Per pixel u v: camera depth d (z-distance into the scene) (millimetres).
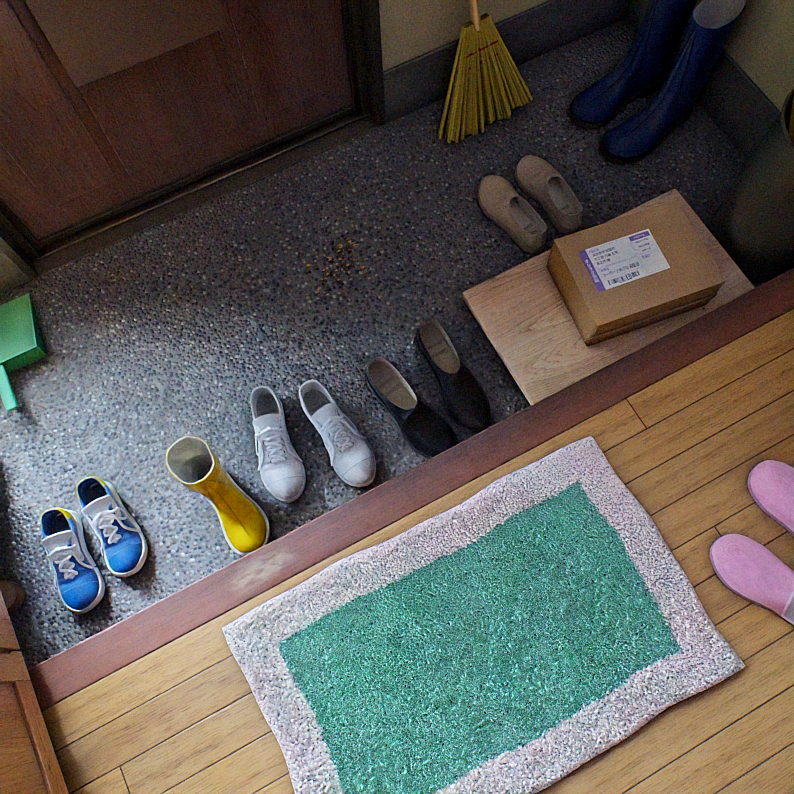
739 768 1308
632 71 1934
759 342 1592
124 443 1717
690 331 1603
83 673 1374
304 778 1300
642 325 1689
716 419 1533
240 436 1720
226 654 1383
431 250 1886
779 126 1502
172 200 1937
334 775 1305
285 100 1877
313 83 1875
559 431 1527
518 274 1758
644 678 1354
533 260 1770
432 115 2034
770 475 1441
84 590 1556
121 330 1818
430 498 1482
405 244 1893
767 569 1363
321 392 1728
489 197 1888
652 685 1344
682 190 1941
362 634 1382
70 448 1714
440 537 1437
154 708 1352
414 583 1415
